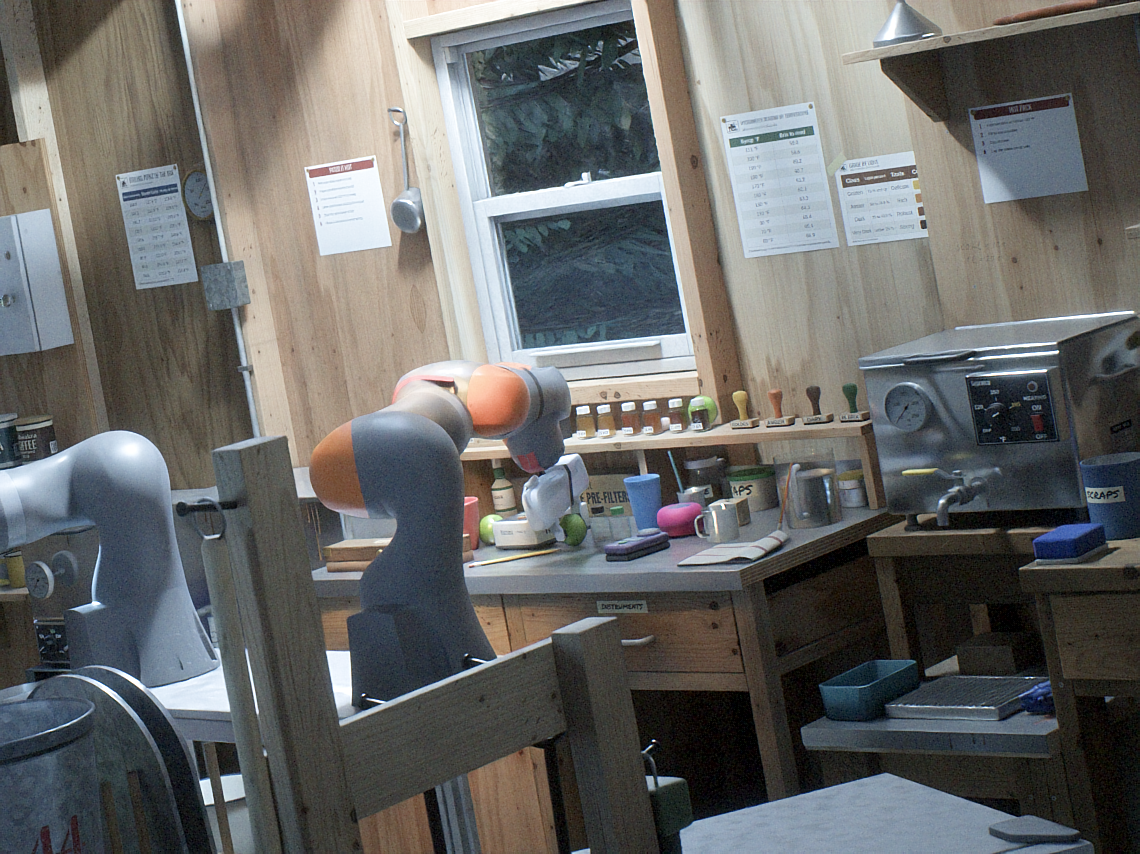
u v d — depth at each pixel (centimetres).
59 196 693.0
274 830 252.1
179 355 674.3
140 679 499.3
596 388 573.4
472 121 600.3
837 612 505.2
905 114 522.6
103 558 503.1
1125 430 469.5
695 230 553.2
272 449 255.6
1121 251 484.8
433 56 600.6
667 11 554.4
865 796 339.7
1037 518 475.3
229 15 645.0
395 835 550.8
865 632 509.5
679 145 552.5
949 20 501.8
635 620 499.7
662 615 495.2
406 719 269.3
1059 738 439.8
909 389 478.8
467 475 589.8
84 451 506.3
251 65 642.3
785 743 483.7
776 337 550.7
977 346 471.8
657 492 534.5
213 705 473.2
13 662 720.5
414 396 471.1
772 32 540.7
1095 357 465.6
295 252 641.3
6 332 683.0
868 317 535.0
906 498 483.7
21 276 675.9
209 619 611.3
